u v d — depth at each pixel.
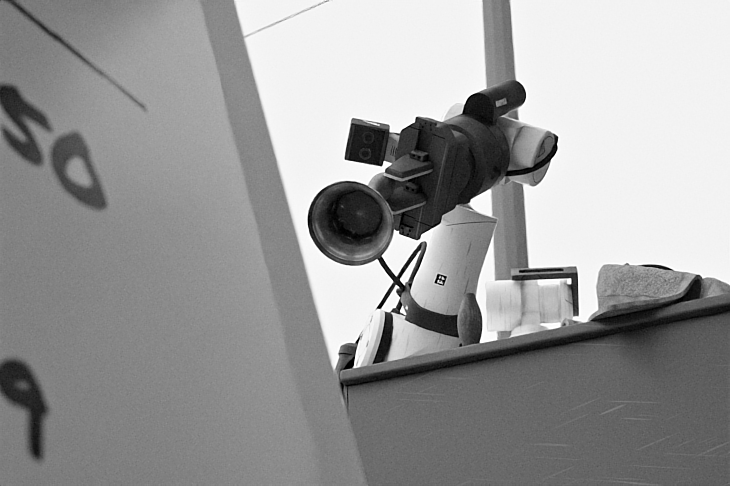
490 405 1.518
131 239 0.536
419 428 1.535
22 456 0.417
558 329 1.516
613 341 1.500
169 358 0.517
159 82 0.624
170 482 0.477
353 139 1.864
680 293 1.488
